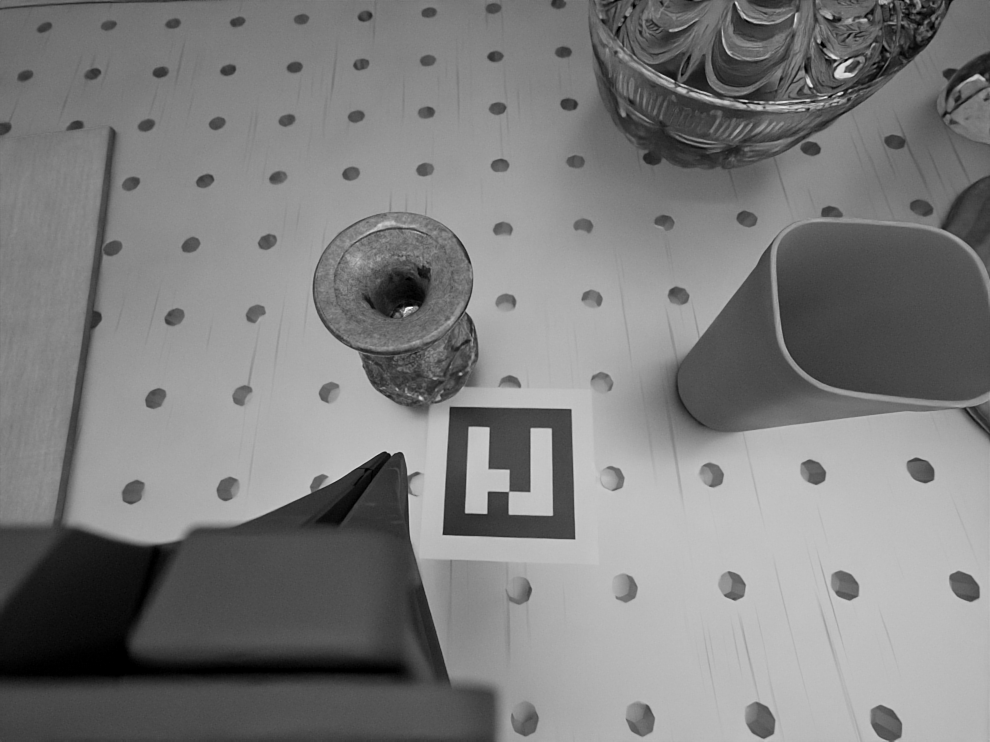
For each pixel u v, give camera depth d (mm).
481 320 243
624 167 272
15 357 242
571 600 196
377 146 286
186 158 289
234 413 231
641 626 192
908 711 180
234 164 286
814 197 259
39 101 310
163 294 256
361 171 280
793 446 214
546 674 188
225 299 254
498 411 225
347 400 231
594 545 203
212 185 281
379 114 295
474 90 298
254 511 215
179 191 281
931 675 183
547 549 203
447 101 296
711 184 266
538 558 202
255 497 217
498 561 203
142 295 257
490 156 279
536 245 257
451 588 200
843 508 204
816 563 197
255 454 224
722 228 255
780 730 179
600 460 216
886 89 282
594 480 213
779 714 180
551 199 267
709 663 187
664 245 253
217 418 231
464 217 265
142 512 217
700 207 261
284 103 302
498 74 302
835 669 185
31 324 249
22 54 325
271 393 234
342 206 272
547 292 246
